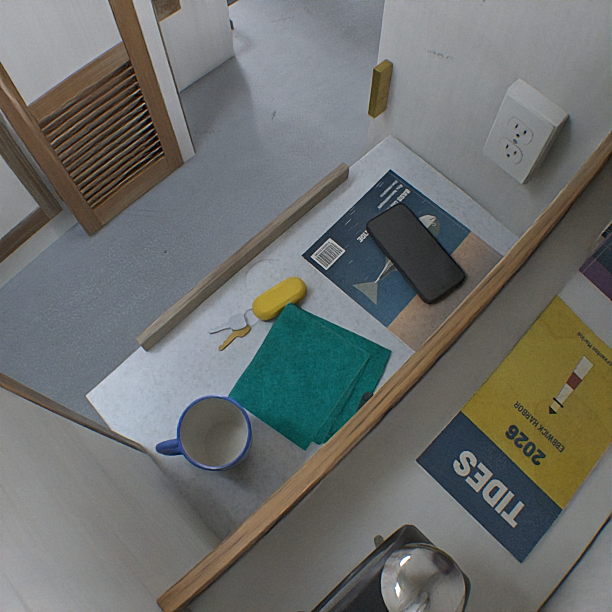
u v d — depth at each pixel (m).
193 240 1.766
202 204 1.818
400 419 0.350
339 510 0.329
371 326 0.720
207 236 1.770
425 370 0.329
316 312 0.730
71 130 1.434
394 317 0.718
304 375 0.690
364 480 0.336
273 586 0.313
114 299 1.696
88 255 1.762
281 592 0.311
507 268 0.339
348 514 0.328
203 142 1.922
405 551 0.213
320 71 2.041
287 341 0.708
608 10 0.418
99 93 1.410
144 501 0.448
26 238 1.647
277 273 0.754
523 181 0.635
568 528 0.315
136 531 0.355
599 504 0.320
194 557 0.437
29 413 0.346
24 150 1.421
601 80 0.477
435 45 0.633
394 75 0.738
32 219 1.612
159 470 0.646
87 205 1.658
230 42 2.021
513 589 0.303
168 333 0.727
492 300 0.380
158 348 0.719
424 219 0.772
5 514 0.202
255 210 1.800
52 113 1.299
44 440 0.331
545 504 0.318
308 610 0.306
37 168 1.507
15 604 0.155
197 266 1.729
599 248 0.351
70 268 1.746
